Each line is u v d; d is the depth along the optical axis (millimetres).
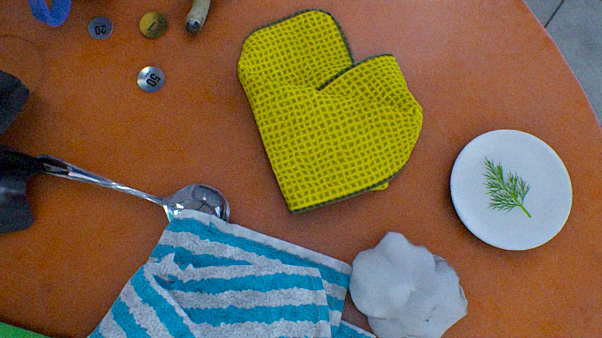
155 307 340
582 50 1282
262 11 453
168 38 444
